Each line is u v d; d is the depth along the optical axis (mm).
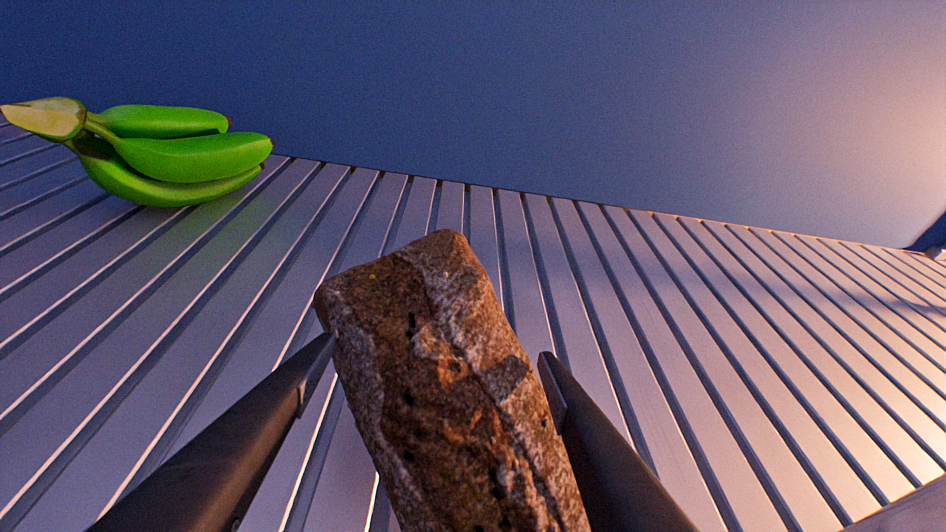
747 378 322
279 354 261
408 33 436
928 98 485
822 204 573
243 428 93
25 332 245
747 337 375
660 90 475
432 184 523
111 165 312
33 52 441
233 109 481
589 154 522
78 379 224
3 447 190
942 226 599
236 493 81
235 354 255
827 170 541
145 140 322
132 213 367
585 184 549
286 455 209
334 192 467
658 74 465
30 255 295
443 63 454
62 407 210
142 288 288
